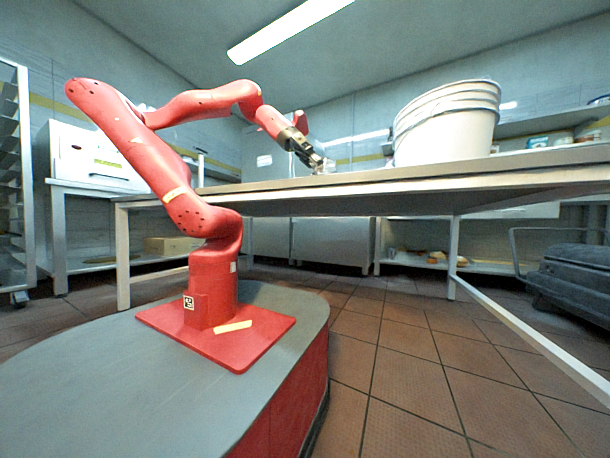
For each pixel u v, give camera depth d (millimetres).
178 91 1923
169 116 415
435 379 478
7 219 1105
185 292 338
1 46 1067
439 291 1139
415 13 1335
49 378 227
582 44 1356
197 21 1411
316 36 1509
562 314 856
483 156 468
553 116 1248
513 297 1058
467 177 294
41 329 672
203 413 188
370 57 1688
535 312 872
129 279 819
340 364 525
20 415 183
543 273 889
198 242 1707
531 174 264
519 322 491
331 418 377
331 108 2271
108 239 1497
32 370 239
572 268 749
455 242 968
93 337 310
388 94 1969
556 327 741
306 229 1565
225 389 216
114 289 1086
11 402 196
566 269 774
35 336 631
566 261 836
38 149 1121
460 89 447
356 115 2133
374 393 435
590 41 1339
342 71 1846
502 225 1582
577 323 776
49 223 1239
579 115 1233
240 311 396
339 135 2234
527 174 266
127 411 189
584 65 1354
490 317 816
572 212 1399
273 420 219
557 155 246
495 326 742
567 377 491
